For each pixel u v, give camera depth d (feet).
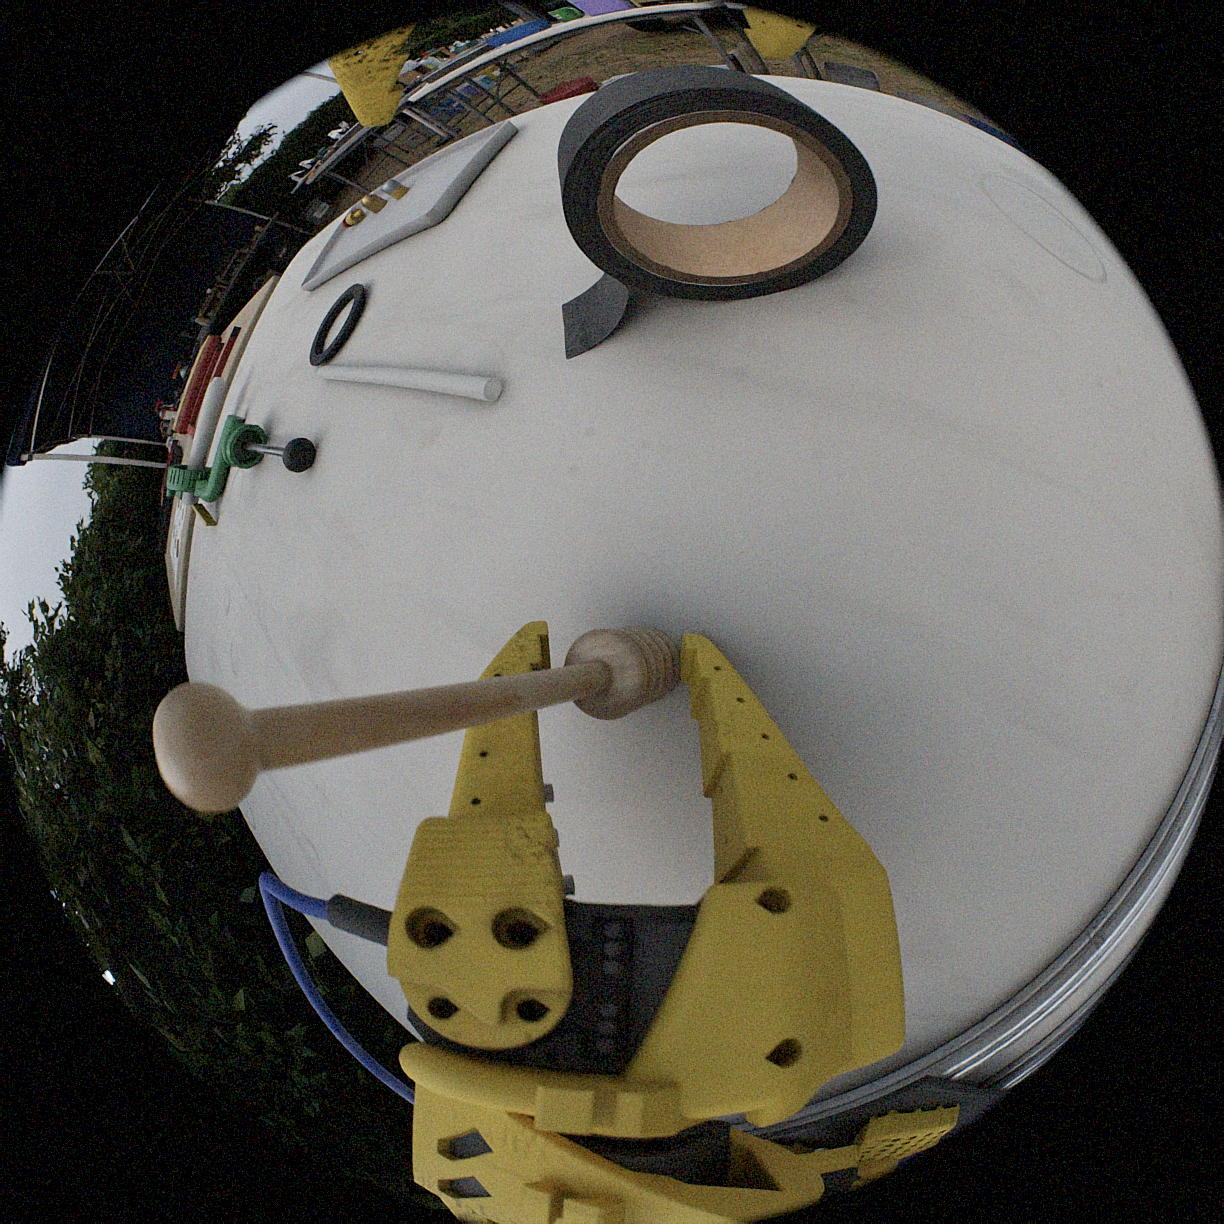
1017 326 0.209
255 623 0.865
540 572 0.446
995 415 0.243
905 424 0.287
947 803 0.268
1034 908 0.194
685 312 0.372
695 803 0.371
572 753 0.429
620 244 0.267
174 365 7.601
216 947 0.778
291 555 0.743
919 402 0.278
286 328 0.987
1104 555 0.190
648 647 0.329
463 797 0.211
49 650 0.945
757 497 0.349
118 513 4.627
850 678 0.314
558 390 0.439
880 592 0.304
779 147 0.295
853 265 0.288
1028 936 0.187
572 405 0.431
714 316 0.359
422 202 0.630
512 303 0.477
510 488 0.465
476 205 0.541
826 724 0.322
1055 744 0.217
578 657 0.325
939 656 0.280
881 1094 0.184
